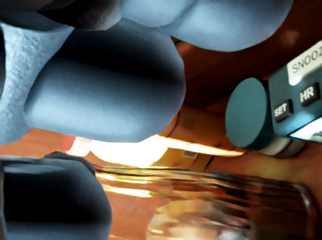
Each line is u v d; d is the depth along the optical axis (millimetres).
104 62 87
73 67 86
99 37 88
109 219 100
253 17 78
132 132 92
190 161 733
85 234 96
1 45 80
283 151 624
